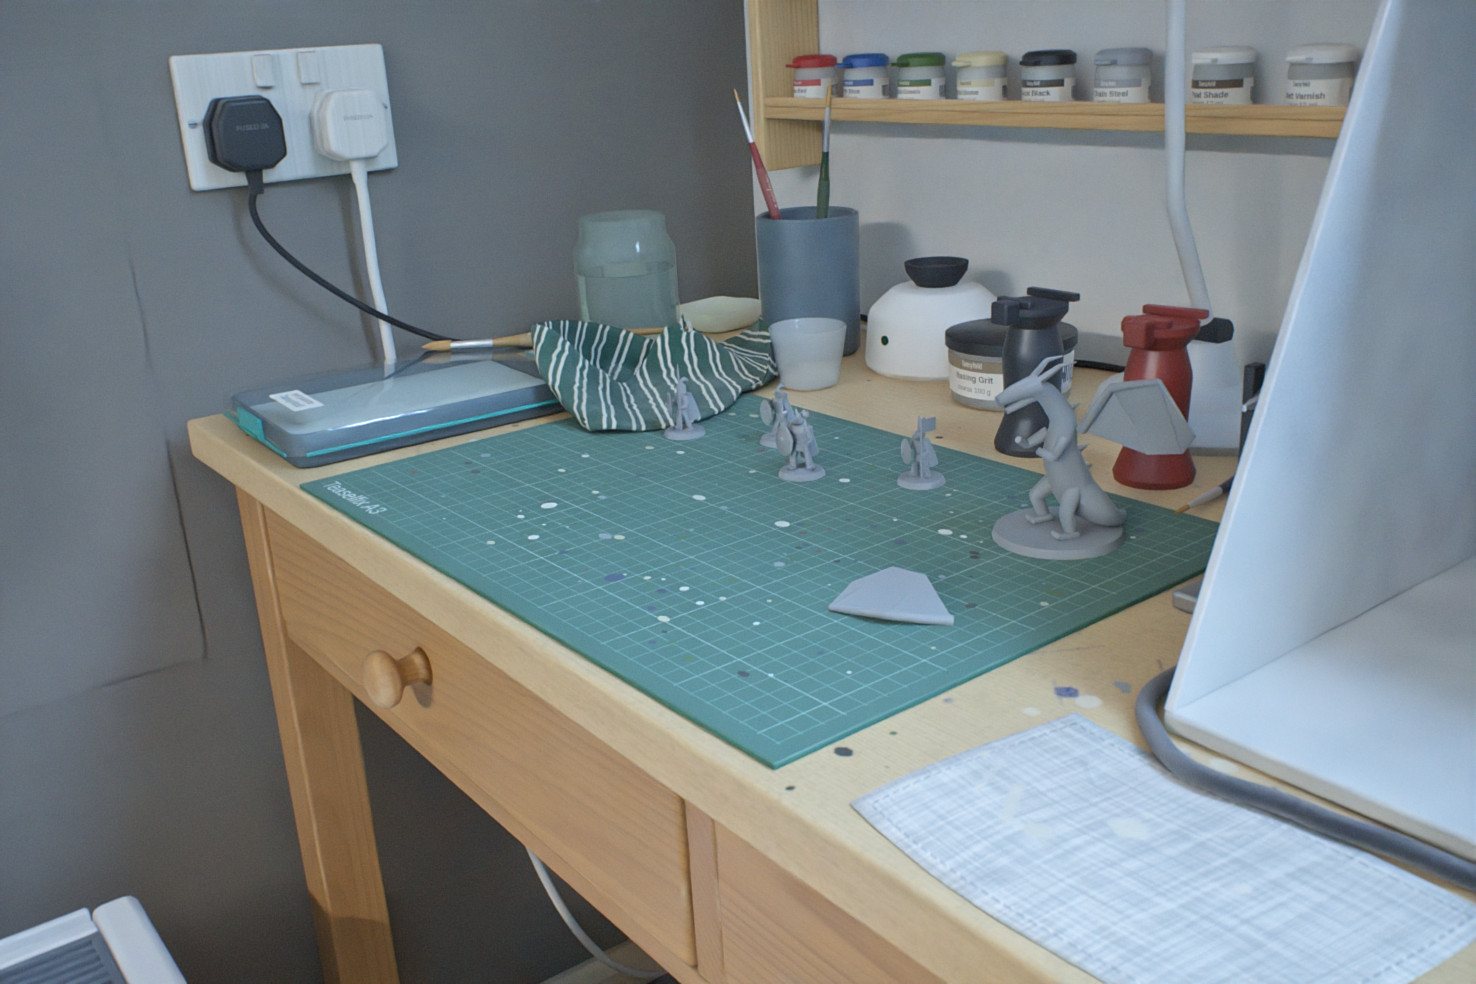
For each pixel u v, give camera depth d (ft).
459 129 3.384
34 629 3.048
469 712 2.303
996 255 3.270
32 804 3.134
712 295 3.955
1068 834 1.355
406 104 3.290
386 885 3.745
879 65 3.286
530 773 2.155
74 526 3.050
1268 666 1.616
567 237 3.631
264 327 3.206
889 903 1.326
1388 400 1.652
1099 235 3.015
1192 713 1.521
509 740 2.192
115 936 2.864
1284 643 1.634
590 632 1.850
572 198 3.614
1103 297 3.046
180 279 3.070
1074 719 1.570
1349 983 1.132
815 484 2.379
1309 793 1.405
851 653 1.746
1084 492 2.030
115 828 3.262
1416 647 1.641
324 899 3.339
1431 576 1.825
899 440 2.593
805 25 3.546
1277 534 1.569
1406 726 1.469
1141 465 2.288
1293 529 1.588
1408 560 1.775
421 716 2.499
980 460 2.453
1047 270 3.156
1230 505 1.510
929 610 1.828
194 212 3.056
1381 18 1.469
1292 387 1.519
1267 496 1.539
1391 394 1.653
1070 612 1.827
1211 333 2.528
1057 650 1.744
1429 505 1.776
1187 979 1.147
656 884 1.891
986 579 1.946
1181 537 2.056
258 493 2.735
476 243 3.479
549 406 2.915
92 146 2.900
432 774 3.753
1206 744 1.494
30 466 2.968
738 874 1.702
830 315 3.220
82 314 2.962
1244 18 2.624
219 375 3.169
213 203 3.076
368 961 3.437
